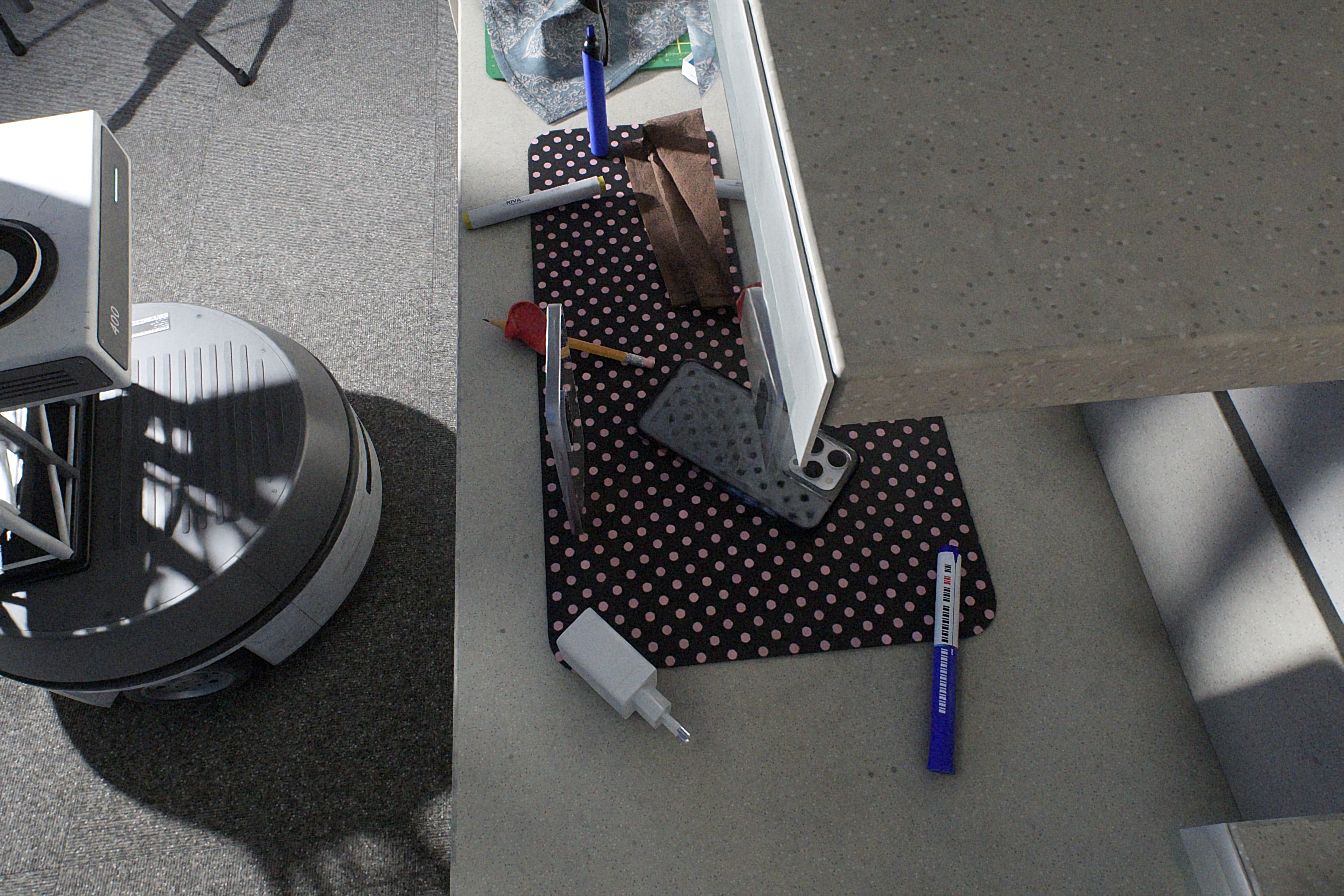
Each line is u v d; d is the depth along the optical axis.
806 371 0.149
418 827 1.296
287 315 1.736
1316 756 0.447
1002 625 0.560
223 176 1.910
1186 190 0.152
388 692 1.388
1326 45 0.169
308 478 1.251
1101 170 0.155
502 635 0.557
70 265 0.943
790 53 0.170
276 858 1.278
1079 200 0.152
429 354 1.692
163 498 1.216
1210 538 0.508
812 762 0.521
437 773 1.331
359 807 1.309
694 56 0.788
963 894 0.489
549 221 0.718
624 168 0.746
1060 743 0.526
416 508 1.538
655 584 0.570
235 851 1.283
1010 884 0.491
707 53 0.813
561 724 0.531
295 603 1.272
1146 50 0.169
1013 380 0.142
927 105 0.163
